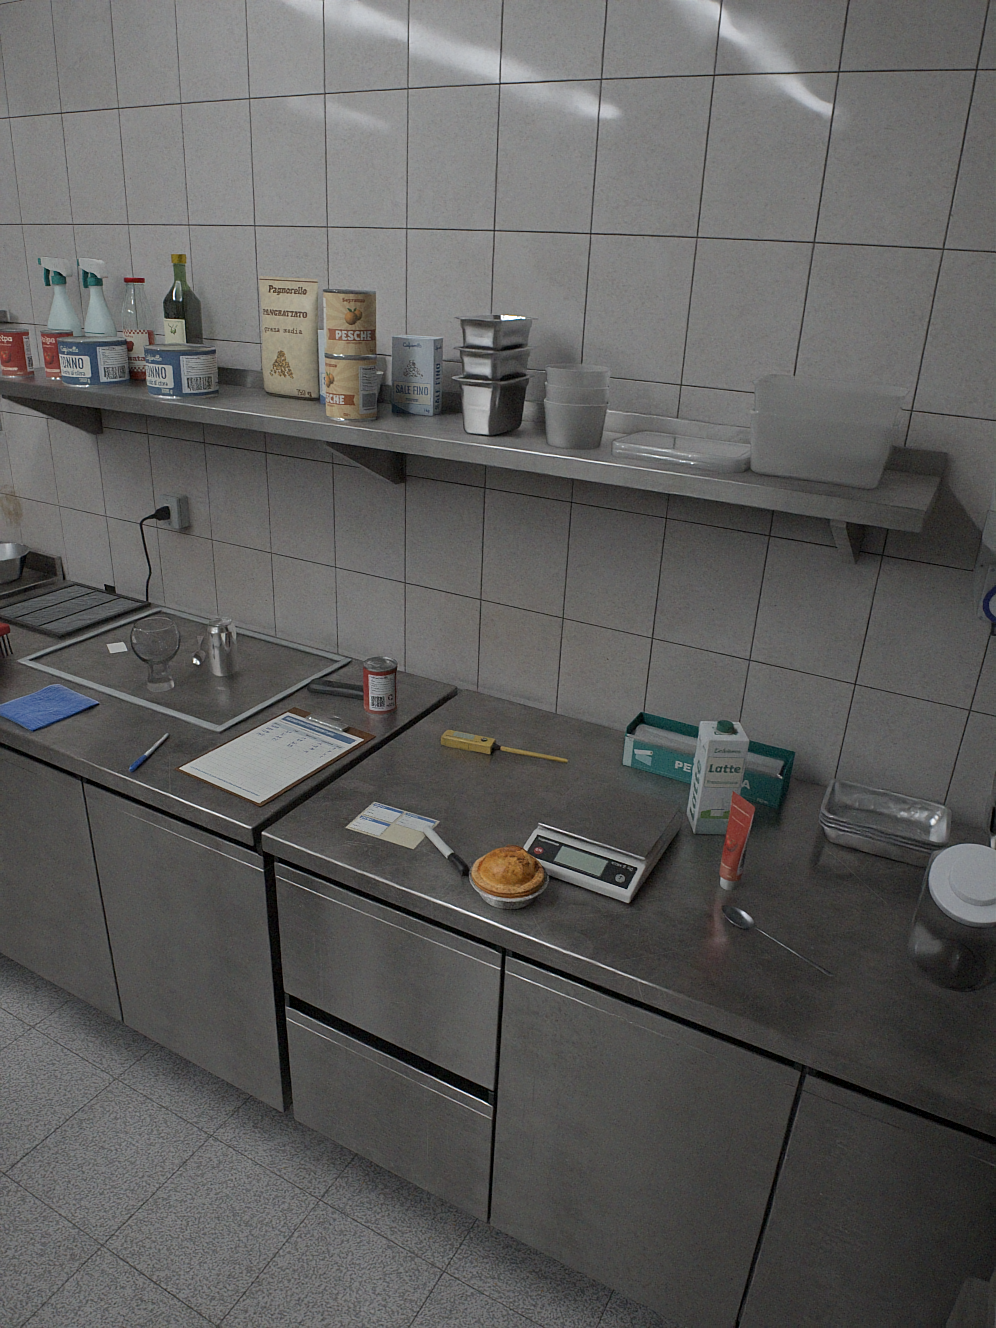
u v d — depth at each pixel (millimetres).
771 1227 1362
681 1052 1330
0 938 2258
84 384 2073
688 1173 1405
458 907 1418
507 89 1667
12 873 2112
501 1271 1764
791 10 1415
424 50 1715
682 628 1862
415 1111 1679
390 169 1829
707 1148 1369
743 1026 1230
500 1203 1654
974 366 1464
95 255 2280
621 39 1547
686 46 1504
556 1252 1626
